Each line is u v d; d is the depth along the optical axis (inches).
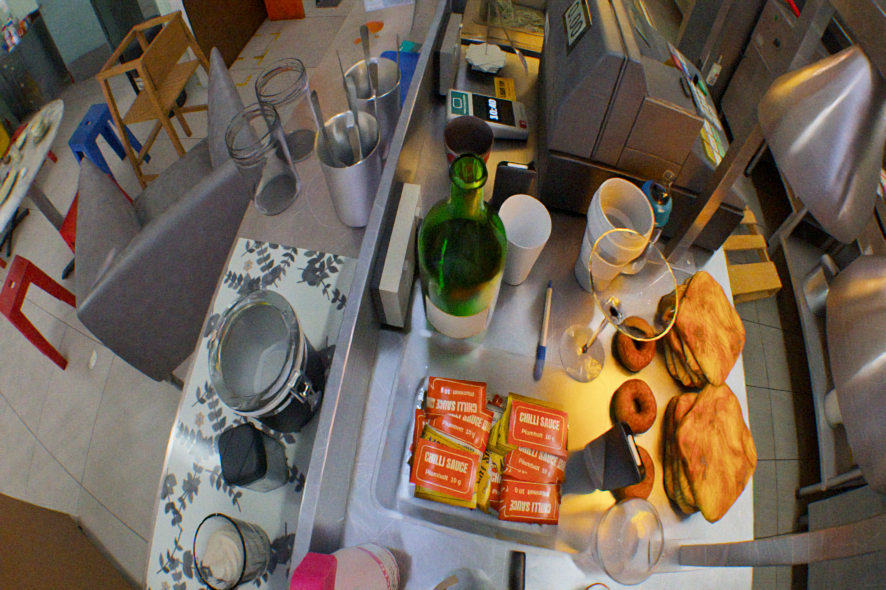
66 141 80.68
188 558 15.08
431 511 17.33
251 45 91.48
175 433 17.79
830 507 34.63
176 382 43.94
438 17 26.56
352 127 17.63
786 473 47.29
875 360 5.24
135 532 41.22
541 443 16.49
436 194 25.11
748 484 17.39
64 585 22.15
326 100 29.16
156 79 46.30
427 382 19.99
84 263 28.23
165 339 36.93
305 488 13.21
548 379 20.21
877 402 5.02
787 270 65.32
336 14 96.64
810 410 51.79
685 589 15.30
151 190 44.03
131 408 49.30
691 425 17.12
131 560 39.15
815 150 8.28
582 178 22.16
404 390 19.77
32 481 39.48
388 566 13.71
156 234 29.73
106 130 64.82
